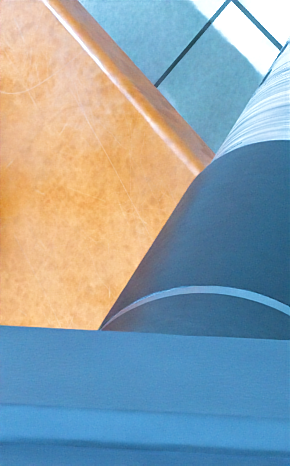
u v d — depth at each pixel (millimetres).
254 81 1426
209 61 1459
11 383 104
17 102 637
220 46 1453
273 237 249
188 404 102
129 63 630
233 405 102
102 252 602
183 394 104
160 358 113
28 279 624
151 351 115
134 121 598
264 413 101
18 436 98
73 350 114
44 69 630
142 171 594
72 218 613
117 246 598
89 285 605
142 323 215
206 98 1457
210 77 1457
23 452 96
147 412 100
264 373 111
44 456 96
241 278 230
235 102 1436
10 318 628
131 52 1518
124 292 248
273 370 112
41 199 624
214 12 1461
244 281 229
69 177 616
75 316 607
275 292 228
